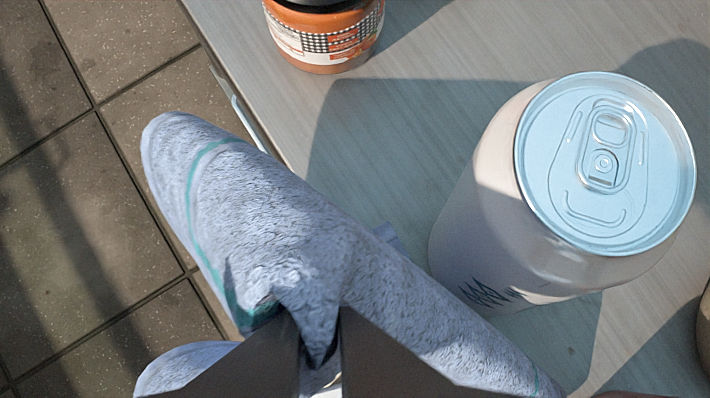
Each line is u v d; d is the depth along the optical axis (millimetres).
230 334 1196
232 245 150
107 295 1210
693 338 318
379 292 143
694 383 313
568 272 168
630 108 171
